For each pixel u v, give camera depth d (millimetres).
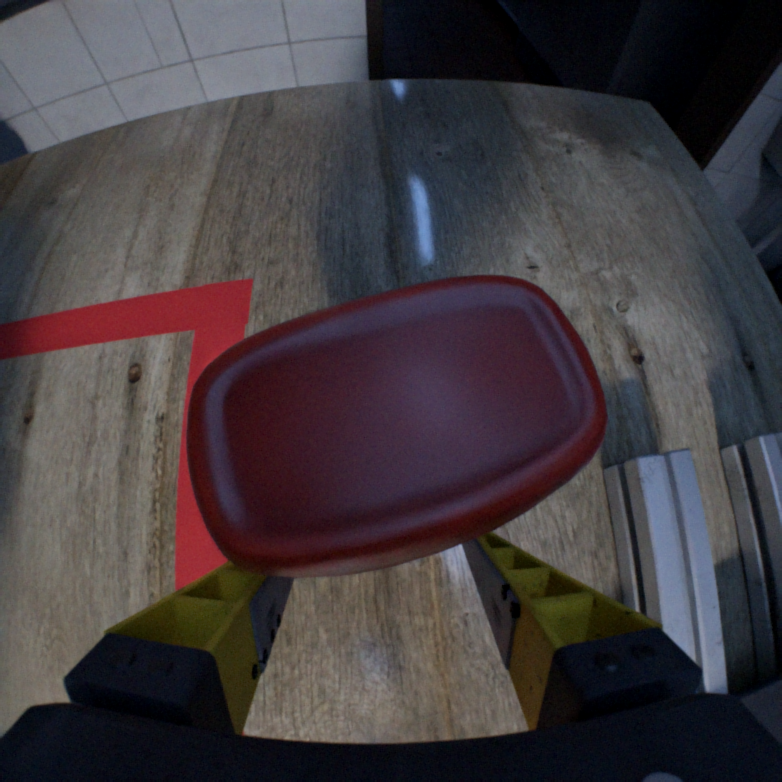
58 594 189
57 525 205
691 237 297
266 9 504
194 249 285
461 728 170
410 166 318
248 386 65
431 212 296
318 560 55
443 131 341
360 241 284
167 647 53
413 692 178
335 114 354
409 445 62
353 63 627
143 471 221
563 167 324
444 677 181
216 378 64
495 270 275
